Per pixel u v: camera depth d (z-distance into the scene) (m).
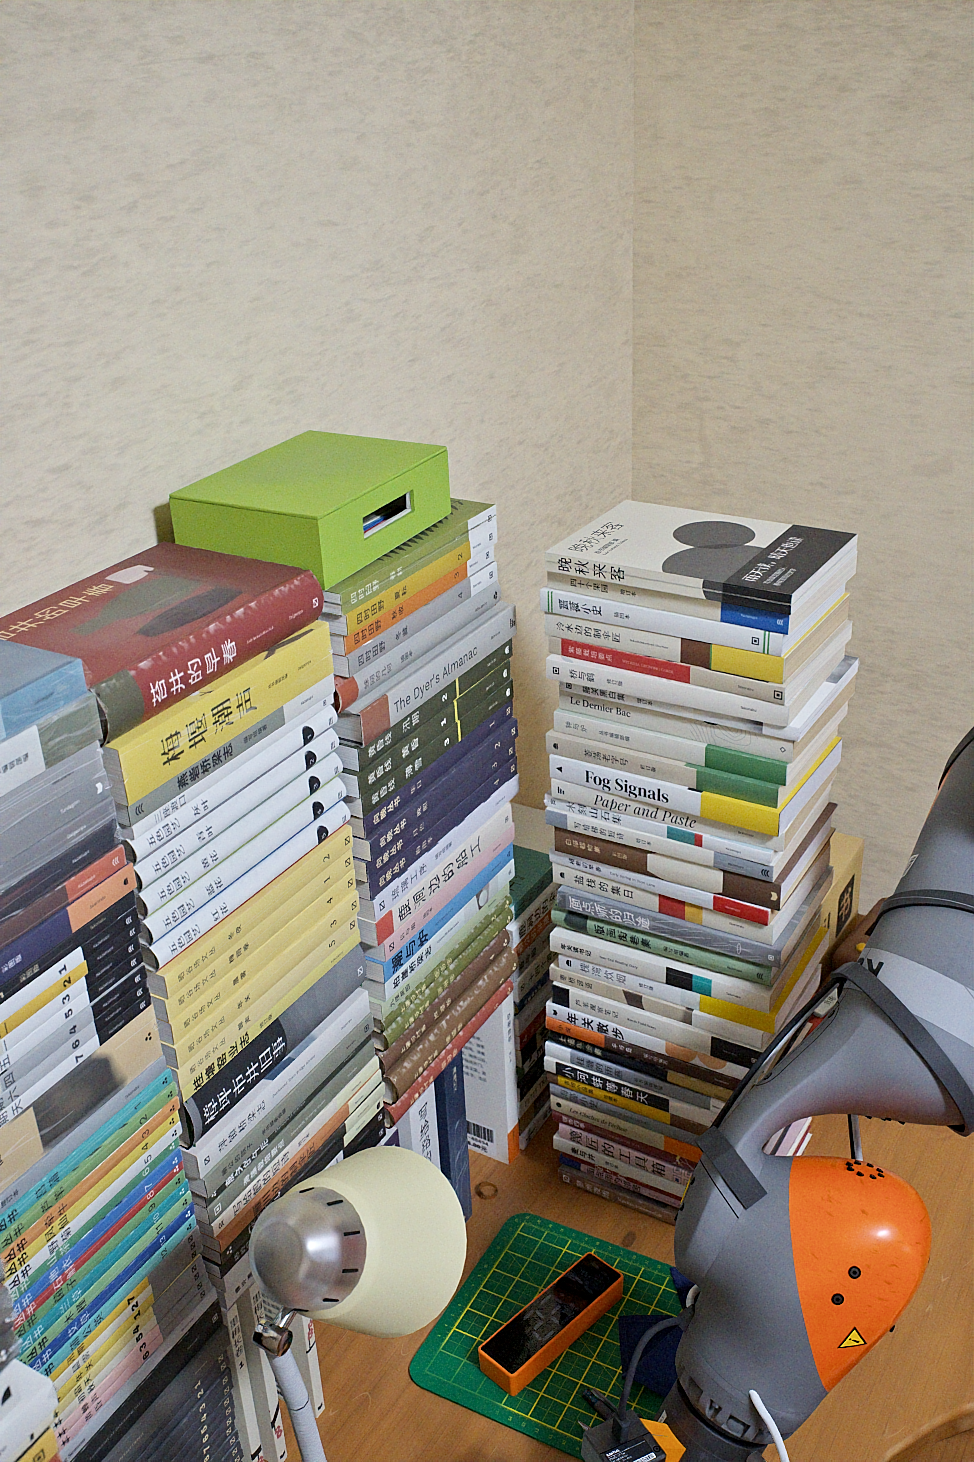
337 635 1.026
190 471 1.087
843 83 1.461
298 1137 1.120
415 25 1.213
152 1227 0.981
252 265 1.099
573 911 1.311
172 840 0.924
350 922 1.121
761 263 1.581
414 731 1.133
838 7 1.434
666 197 1.605
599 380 1.645
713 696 1.134
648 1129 1.360
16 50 0.876
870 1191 0.965
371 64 1.173
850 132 1.477
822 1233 0.948
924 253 1.490
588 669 1.183
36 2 0.882
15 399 0.930
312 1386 1.218
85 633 0.909
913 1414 1.217
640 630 1.150
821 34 1.452
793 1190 0.972
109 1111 0.916
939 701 1.692
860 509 1.642
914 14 1.402
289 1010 1.080
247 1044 1.036
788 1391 0.967
